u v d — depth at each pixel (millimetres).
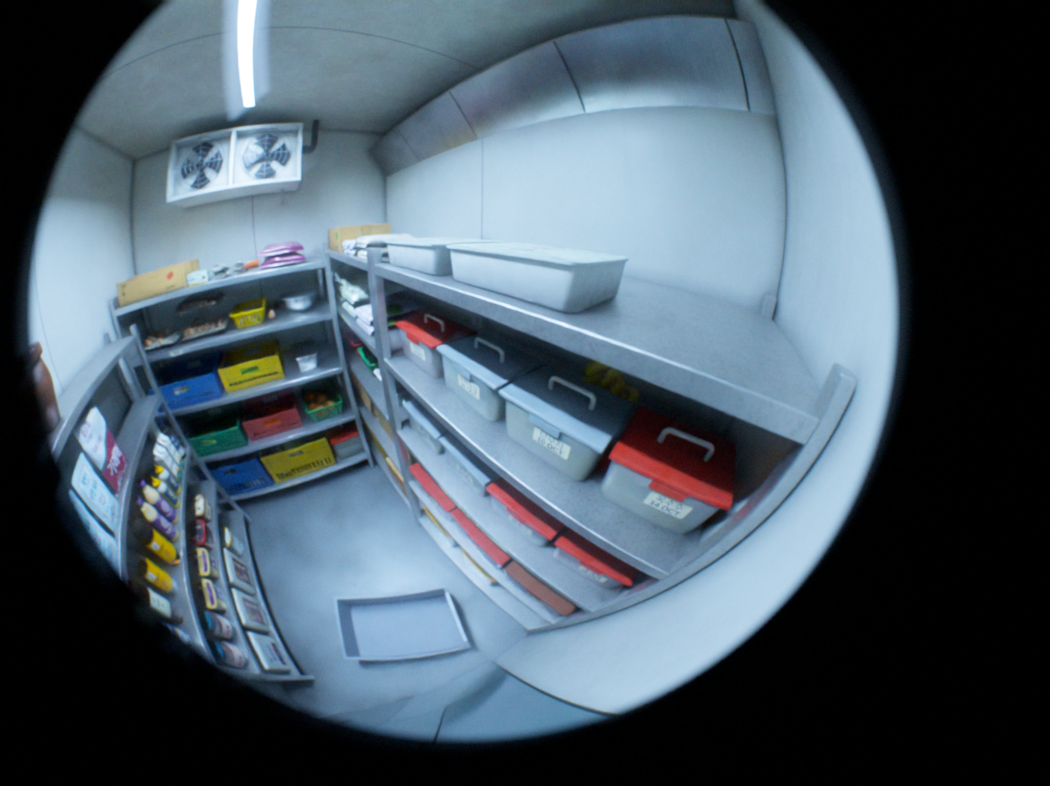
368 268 822
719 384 160
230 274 1071
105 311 403
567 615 381
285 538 1039
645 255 591
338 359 1568
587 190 678
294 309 1306
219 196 951
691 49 210
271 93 706
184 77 262
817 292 126
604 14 334
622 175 578
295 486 1494
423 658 446
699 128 356
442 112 929
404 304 1183
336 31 445
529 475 439
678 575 154
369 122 1358
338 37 482
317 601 676
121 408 410
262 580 658
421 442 953
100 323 355
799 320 182
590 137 611
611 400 462
